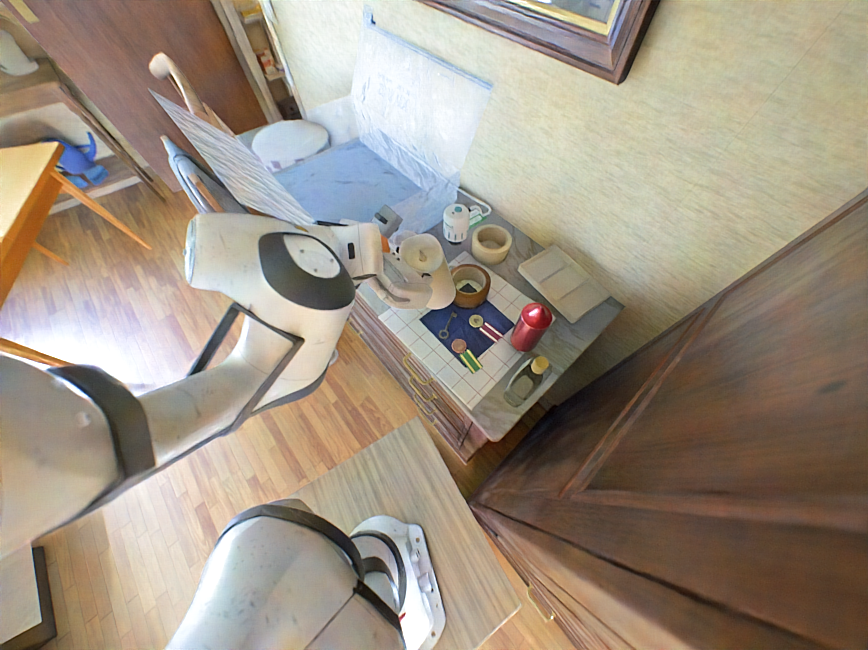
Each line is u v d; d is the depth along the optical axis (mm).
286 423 1400
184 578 1113
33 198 1302
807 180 408
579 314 670
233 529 283
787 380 204
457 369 639
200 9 1689
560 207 736
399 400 1467
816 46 344
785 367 217
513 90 652
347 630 249
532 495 493
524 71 611
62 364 1252
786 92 379
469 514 599
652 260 637
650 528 200
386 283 419
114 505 1222
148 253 1904
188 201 2160
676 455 243
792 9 342
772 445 171
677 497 197
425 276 506
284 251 275
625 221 633
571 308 678
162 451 214
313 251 302
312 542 285
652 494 223
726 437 209
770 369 230
